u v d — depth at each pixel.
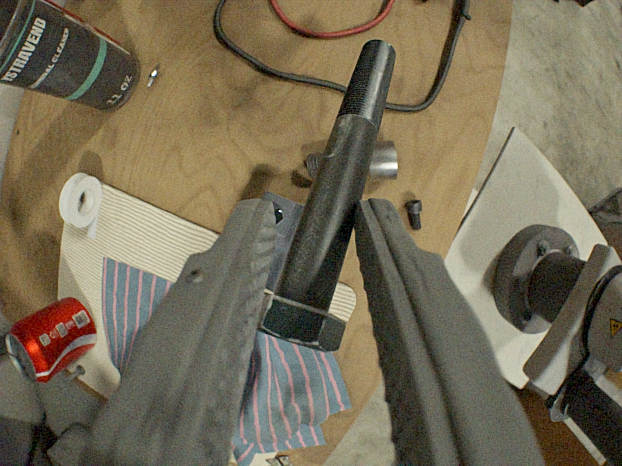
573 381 0.214
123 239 0.252
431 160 0.233
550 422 0.893
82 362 0.280
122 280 0.257
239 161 0.241
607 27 0.839
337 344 0.085
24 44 0.089
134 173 0.247
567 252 0.329
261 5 0.219
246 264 0.061
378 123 0.111
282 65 0.228
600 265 0.212
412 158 0.234
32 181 0.254
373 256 0.067
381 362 0.053
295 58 0.226
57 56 0.124
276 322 0.076
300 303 0.078
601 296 0.198
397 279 0.055
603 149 1.009
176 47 0.228
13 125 0.248
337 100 0.230
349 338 0.258
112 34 0.226
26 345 0.163
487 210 0.382
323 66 0.226
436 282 0.053
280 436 0.240
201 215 0.249
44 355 0.175
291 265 0.088
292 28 0.219
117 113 0.239
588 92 0.969
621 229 0.755
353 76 0.118
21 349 0.163
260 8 0.220
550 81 0.991
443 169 0.234
